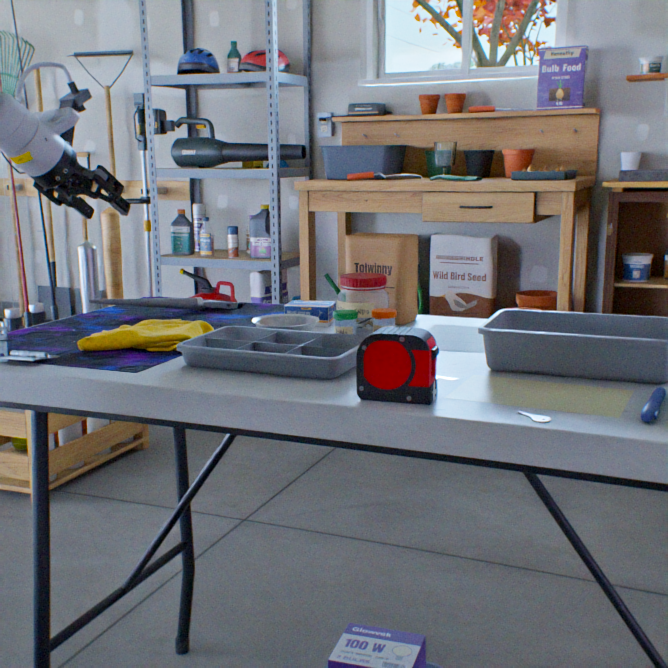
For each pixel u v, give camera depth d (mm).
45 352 1313
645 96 3897
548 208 3605
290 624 2044
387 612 2092
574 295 4056
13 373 1270
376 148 4003
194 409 1164
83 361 1320
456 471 2981
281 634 2004
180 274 4956
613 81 3934
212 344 1341
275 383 1187
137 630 2034
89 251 2922
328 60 4406
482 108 4077
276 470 3004
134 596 2184
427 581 2237
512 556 2371
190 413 1168
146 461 3109
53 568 2339
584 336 1174
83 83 4969
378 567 2311
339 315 1380
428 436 1045
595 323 1324
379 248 1563
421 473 2965
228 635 2004
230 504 2724
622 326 1311
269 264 4273
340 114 4431
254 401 1127
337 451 3184
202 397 1156
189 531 1836
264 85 4542
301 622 2053
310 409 1099
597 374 1188
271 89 4105
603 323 1320
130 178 4967
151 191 4448
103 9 4837
